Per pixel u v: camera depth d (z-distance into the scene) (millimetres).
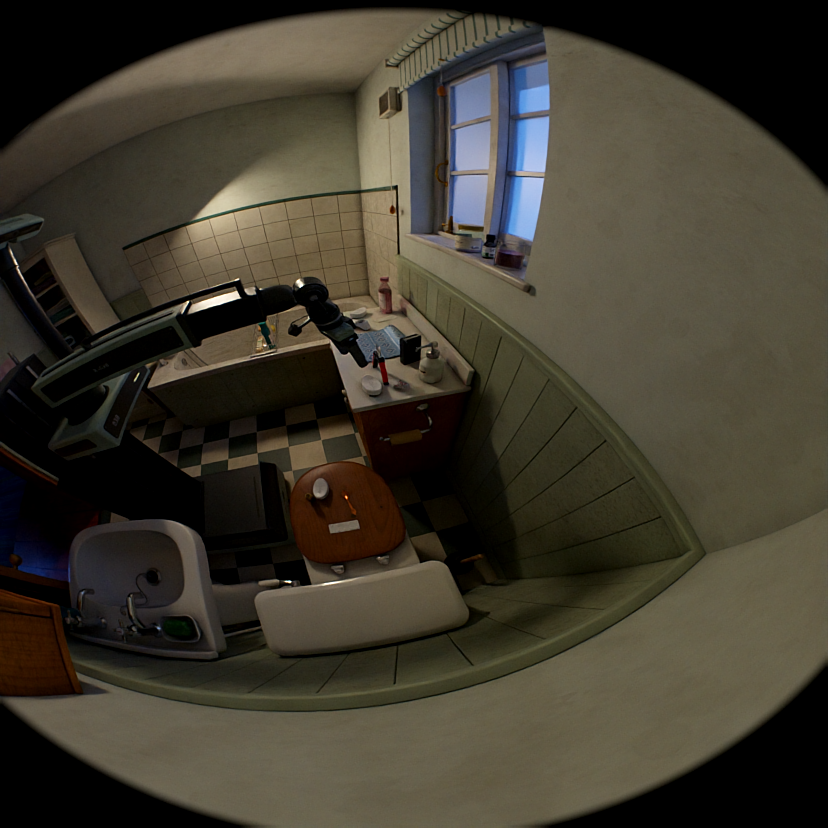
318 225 1351
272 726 106
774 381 135
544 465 649
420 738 87
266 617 435
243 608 816
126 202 697
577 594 387
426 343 1061
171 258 1195
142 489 768
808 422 96
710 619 95
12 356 648
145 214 843
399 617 447
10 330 625
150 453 884
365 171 984
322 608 459
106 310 1203
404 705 157
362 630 427
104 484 589
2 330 557
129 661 213
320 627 428
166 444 1707
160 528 552
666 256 205
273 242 1371
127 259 1045
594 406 440
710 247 138
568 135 162
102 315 1168
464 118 357
